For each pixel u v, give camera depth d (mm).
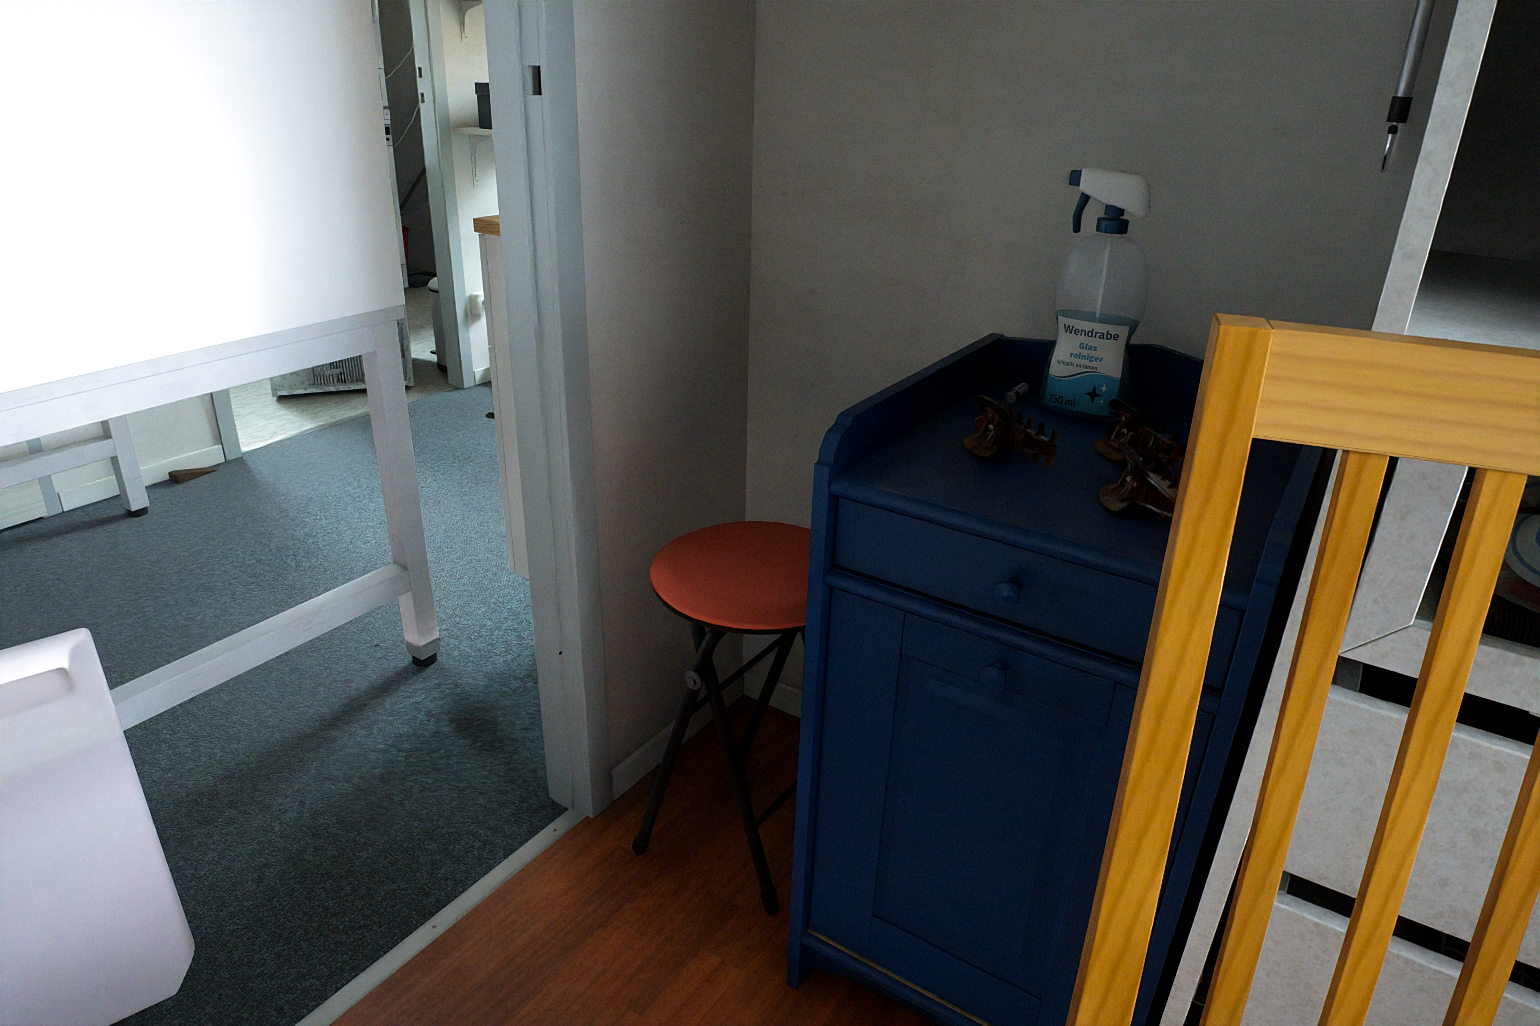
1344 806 670
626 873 1410
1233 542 826
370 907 1332
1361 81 989
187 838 1435
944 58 1227
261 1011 1173
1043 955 1015
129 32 1152
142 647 1902
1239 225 1103
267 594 2111
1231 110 1067
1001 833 984
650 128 1234
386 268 1556
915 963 1116
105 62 1138
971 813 998
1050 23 1142
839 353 1468
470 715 1742
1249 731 1304
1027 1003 1038
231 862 1396
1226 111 1070
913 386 1043
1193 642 474
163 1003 1174
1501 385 410
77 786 1023
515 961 1260
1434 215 525
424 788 1561
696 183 1341
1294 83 1024
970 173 1260
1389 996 697
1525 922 460
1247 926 502
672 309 1369
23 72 1069
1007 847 986
